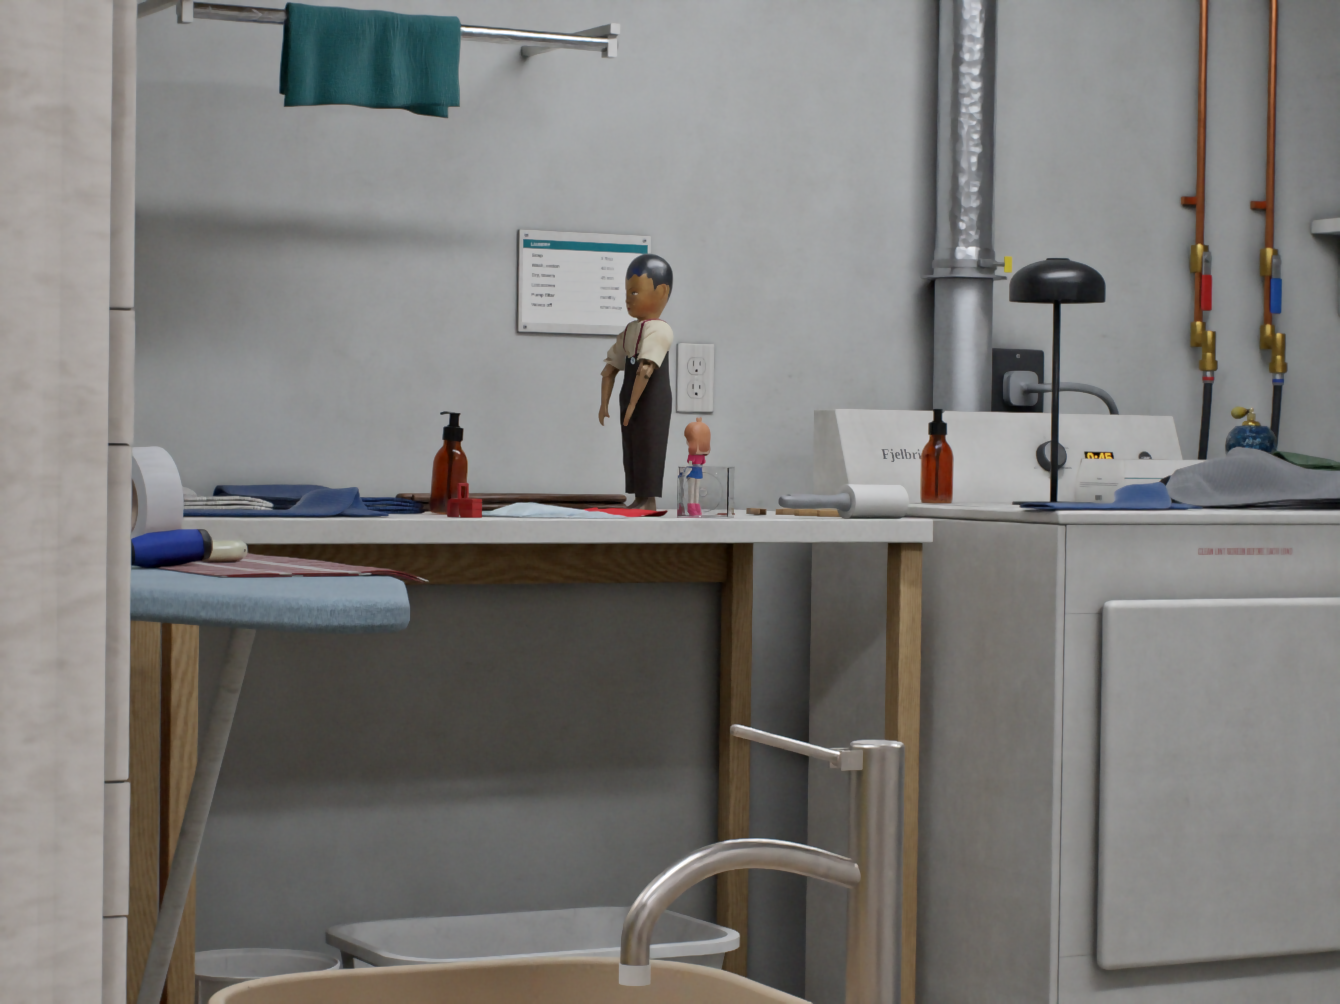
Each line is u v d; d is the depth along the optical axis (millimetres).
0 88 613
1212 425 5587
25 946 620
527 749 4952
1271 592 4584
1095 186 5452
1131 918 4435
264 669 4737
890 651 4618
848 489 4564
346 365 4789
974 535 4591
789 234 5159
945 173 5202
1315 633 4582
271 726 4745
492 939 4739
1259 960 4590
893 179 5253
